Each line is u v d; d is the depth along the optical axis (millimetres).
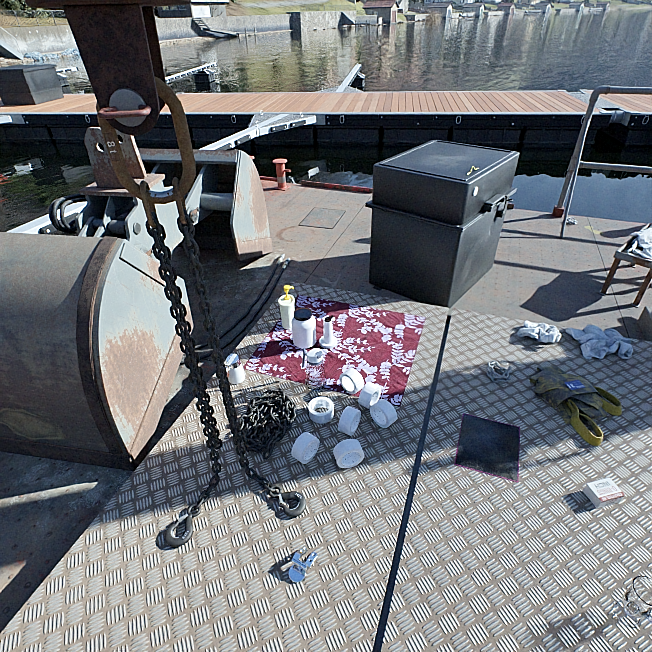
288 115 7981
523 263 3090
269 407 1818
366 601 1223
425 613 1195
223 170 2891
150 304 1731
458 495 1483
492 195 2473
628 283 2830
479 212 2410
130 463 1696
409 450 1641
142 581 1282
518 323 2285
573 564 1290
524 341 2160
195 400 1885
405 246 2567
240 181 2557
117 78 744
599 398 1790
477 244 2592
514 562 1299
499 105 8210
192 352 1270
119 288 1527
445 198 2249
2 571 1440
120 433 1604
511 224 3656
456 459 1601
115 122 782
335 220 3813
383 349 2136
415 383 1936
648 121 7279
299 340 2111
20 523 1577
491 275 2962
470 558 1312
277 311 2437
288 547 1353
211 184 2679
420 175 2280
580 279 2888
